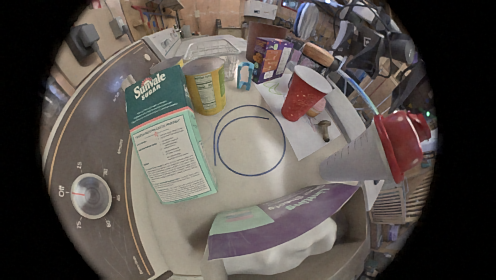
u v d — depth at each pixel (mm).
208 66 130
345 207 66
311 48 138
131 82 131
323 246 50
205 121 201
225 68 312
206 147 175
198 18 1442
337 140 199
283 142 188
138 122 84
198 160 107
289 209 79
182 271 58
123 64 113
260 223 67
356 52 102
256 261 58
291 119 204
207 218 120
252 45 285
